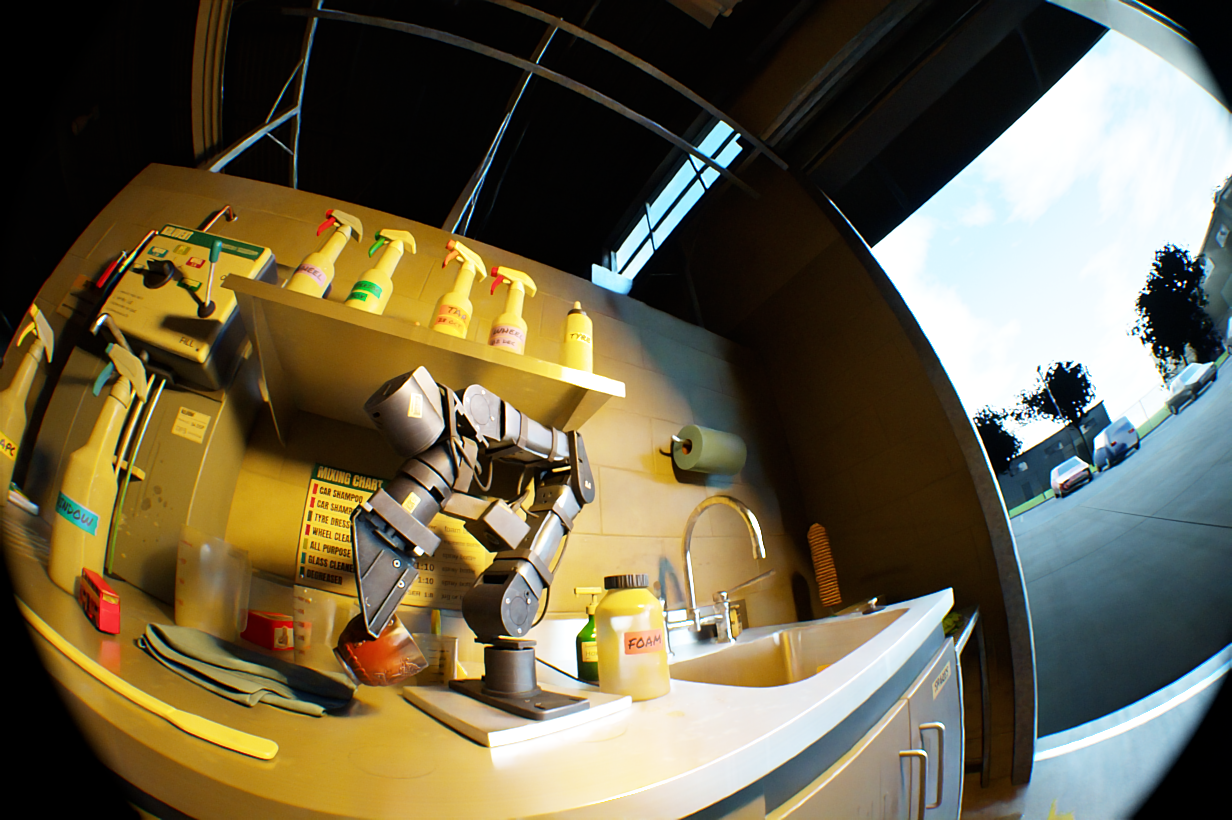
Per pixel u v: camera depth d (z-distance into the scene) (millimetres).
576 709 279
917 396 1164
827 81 1445
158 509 232
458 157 4024
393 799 85
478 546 738
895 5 936
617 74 3394
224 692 92
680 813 135
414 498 290
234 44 1263
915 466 1110
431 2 1979
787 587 1191
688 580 815
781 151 1907
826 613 1228
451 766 146
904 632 377
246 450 506
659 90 3577
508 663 315
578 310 743
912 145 2134
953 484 962
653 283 3232
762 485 1403
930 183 2397
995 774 329
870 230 2951
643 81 3493
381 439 731
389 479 694
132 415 233
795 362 1740
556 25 1112
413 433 297
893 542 1099
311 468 596
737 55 2896
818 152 1741
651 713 299
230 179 654
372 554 236
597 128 3997
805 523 1439
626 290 3196
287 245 753
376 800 77
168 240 295
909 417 1177
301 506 546
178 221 480
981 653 623
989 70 1313
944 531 941
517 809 107
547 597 419
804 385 1663
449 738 195
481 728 208
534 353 1116
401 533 252
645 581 457
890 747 257
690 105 3559
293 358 488
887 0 906
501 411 481
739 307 2192
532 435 498
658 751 198
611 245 4796
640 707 324
